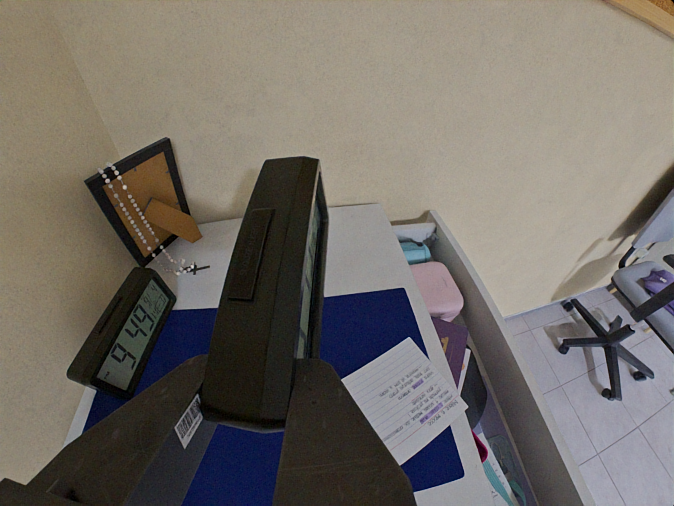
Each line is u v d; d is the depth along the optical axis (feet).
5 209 0.443
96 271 0.822
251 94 0.935
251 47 0.786
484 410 0.859
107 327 0.596
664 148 1.275
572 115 1.086
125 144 0.950
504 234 1.860
